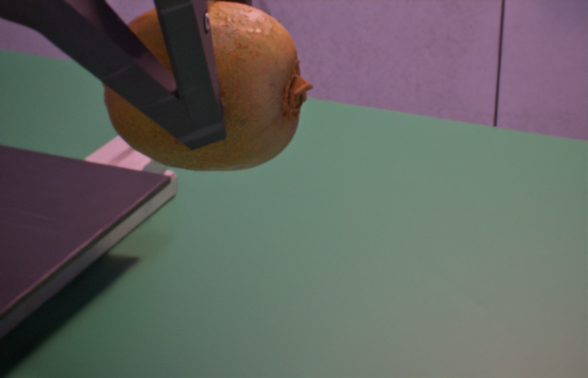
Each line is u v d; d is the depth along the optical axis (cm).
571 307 89.4
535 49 203.0
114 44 36.9
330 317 87.4
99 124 114.7
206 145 39.7
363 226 99.2
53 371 80.7
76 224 87.3
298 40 214.7
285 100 40.4
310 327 86.3
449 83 208.9
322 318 87.3
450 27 206.2
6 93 120.4
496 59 205.4
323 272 92.8
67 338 84.1
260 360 82.6
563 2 199.5
